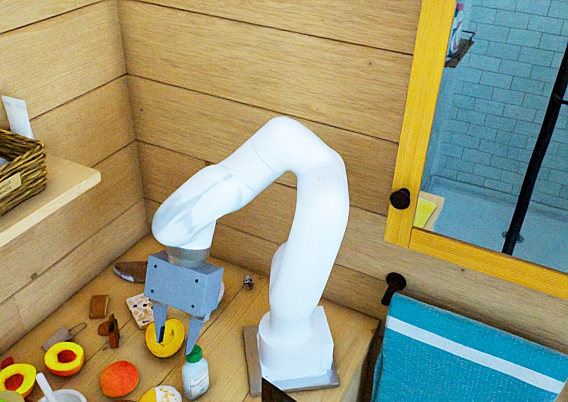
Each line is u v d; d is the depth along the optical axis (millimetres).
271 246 1345
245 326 1253
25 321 1223
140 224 1491
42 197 963
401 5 926
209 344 1223
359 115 1061
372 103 1037
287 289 913
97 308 1281
